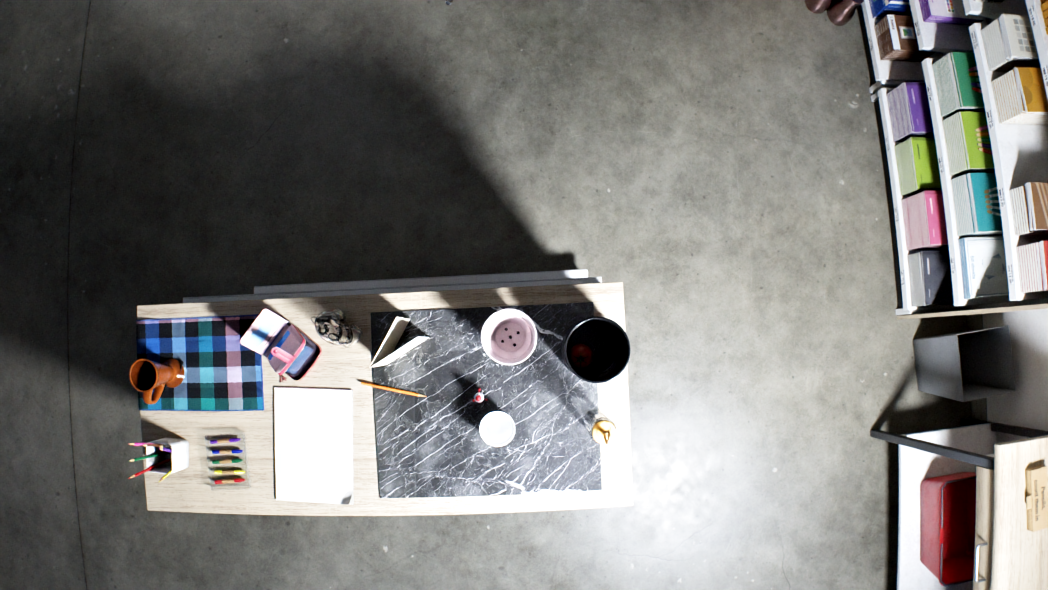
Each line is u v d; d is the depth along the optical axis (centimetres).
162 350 169.3
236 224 268.4
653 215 266.9
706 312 263.6
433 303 169.7
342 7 275.6
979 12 191.4
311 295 191.8
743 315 263.4
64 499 259.6
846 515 256.2
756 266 264.9
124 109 273.4
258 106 272.4
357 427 167.4
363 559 257.1
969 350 251.3
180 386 168.5
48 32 277.5
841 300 263.4
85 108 273.8
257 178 269.9
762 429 259.6
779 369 261.5
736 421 260.0
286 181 269.6
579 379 167.6
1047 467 168.9
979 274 211.7
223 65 274.2
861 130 269.1
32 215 270.1
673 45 272.6
